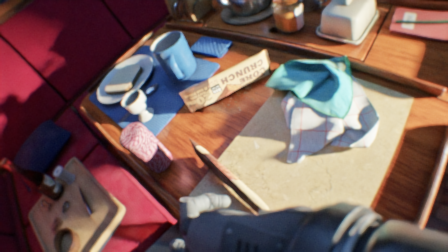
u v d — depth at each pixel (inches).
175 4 28.94
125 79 24.63
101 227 26.06
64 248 25.74
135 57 27.24
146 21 60.02
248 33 23.69
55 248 24.70
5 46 41.42
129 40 58.71
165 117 20.04
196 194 14.77
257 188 13.71
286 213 4.75
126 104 19.81
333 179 12.46
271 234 4.53
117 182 33.21
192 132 18.18
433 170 10.41
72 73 51.64
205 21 28.32
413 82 13.42
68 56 50.00
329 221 3.56
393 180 11.26
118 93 24.35
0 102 42.69
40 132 41.31
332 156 13.26
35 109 47.96
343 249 3.13
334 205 3.93
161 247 24.57
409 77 13.56
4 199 38.30
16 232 33.80
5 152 45.32
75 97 53.57
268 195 13.24
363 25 17.71
